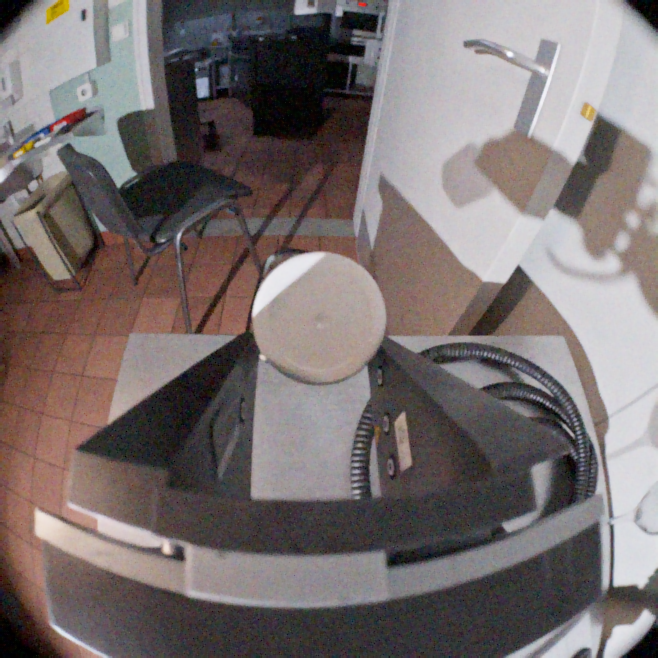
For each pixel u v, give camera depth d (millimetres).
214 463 57
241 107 2295
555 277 393
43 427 818
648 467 177
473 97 367
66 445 809
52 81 494
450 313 534
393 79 750
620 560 157
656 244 188
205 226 1528
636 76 113
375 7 2117
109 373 1010
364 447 245
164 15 2110
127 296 1228
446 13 344
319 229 1566
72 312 1146
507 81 271
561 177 262
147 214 855
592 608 129
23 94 495
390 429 95
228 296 1273
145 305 1209
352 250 1493
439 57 437
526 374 303
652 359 204
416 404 74
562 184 270
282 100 2115
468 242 460
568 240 354
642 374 219
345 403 283
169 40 2572
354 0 2184
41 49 326
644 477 179
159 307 1210
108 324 1134
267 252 1439
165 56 910
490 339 340
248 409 103
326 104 3038
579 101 173
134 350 291
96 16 360
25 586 353
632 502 184
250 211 1621
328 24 1605
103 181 505
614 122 197
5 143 639
